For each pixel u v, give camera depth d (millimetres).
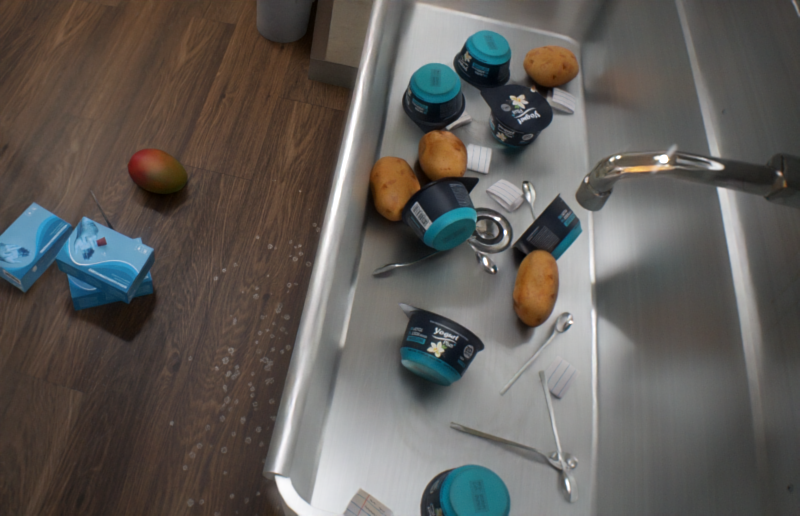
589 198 608
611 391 899
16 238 1710
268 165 1967
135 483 1414
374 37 925
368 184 1113
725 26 876
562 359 950
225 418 1515
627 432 826
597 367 955
